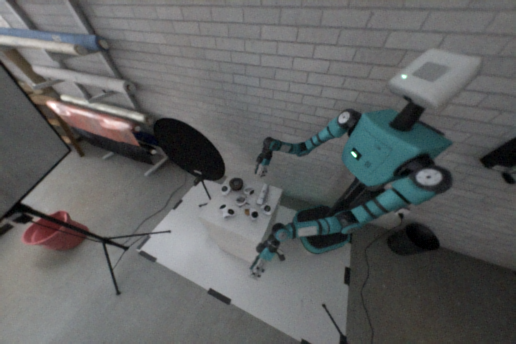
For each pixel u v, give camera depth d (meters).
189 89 1.404
